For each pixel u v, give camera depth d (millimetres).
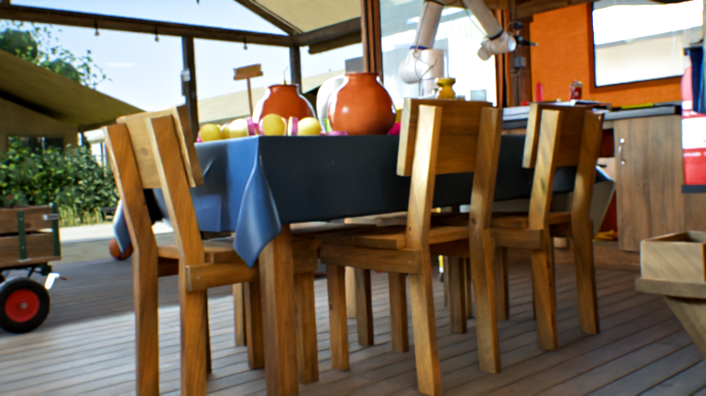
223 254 1986
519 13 4986
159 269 2232
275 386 2019
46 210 3309
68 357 2727
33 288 3224
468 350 2537
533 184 2493
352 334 2872
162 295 4073
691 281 1376
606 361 2314
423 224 2037
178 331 3099
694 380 2076
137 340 2161
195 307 1960
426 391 2066
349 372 2336
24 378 2460
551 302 2479
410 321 3059
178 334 3033
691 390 1990
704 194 3742
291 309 2032
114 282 4695
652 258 1432
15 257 3216
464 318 2792
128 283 4614
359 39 6866
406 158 2031
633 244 4051
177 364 2545
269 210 1778
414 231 2060
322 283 4214
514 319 2999
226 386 2250
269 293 2011
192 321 1954
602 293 3474
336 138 2037
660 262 1420
